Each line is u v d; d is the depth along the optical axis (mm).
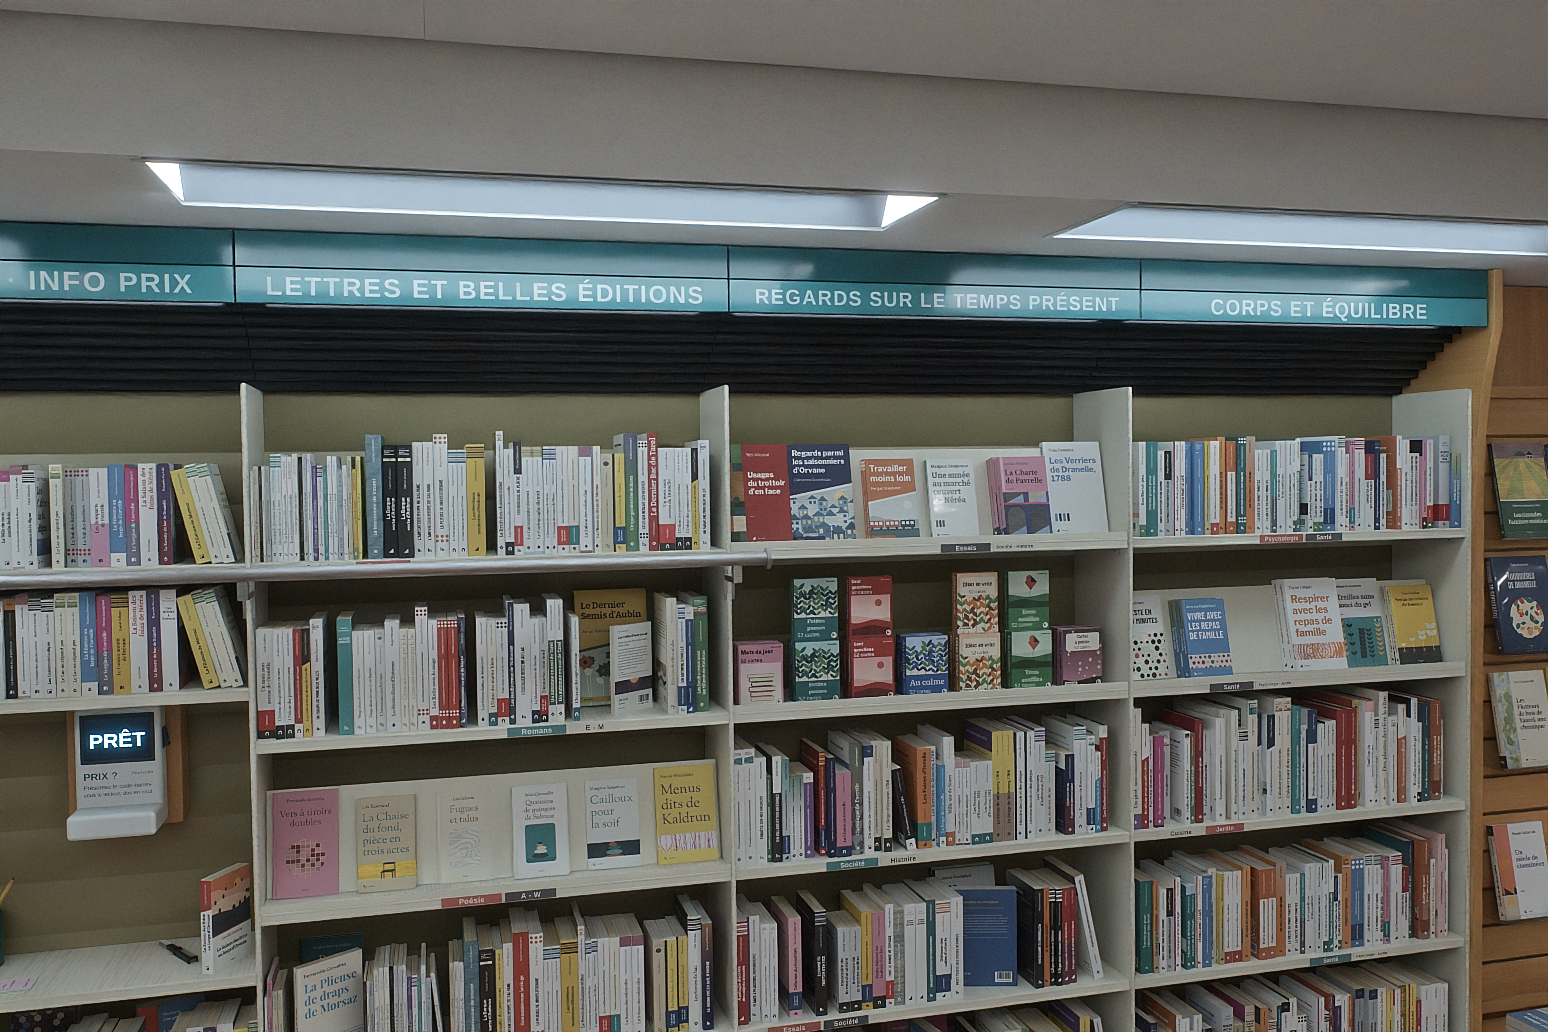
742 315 2587
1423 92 2163
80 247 2204
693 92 1950
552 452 2497
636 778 2649
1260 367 3024
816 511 2705
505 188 2165
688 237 2420
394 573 2320
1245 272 2789
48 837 2487
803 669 2656
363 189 2114
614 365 2660
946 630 2955
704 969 2599
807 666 2658
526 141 1889
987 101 2073
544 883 2494
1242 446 2880
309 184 2090
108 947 2509
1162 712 3002
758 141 1978
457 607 2673
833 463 2734
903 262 2587
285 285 2290
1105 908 2927
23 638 2269
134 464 2385
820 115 2003
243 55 1787
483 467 2460
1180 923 2876
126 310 2300
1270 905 2936
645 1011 2685
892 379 2846
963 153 2065
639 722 2534
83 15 1735
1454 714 3072
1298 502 2936
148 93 1758
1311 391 3155
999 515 2780
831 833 2661
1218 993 3045
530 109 1889
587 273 2426
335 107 1820
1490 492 3198
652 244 2456
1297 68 2023
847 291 2559
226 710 2563
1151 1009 2977
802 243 2499
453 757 2679
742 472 2654
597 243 2430
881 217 2353
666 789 2655
